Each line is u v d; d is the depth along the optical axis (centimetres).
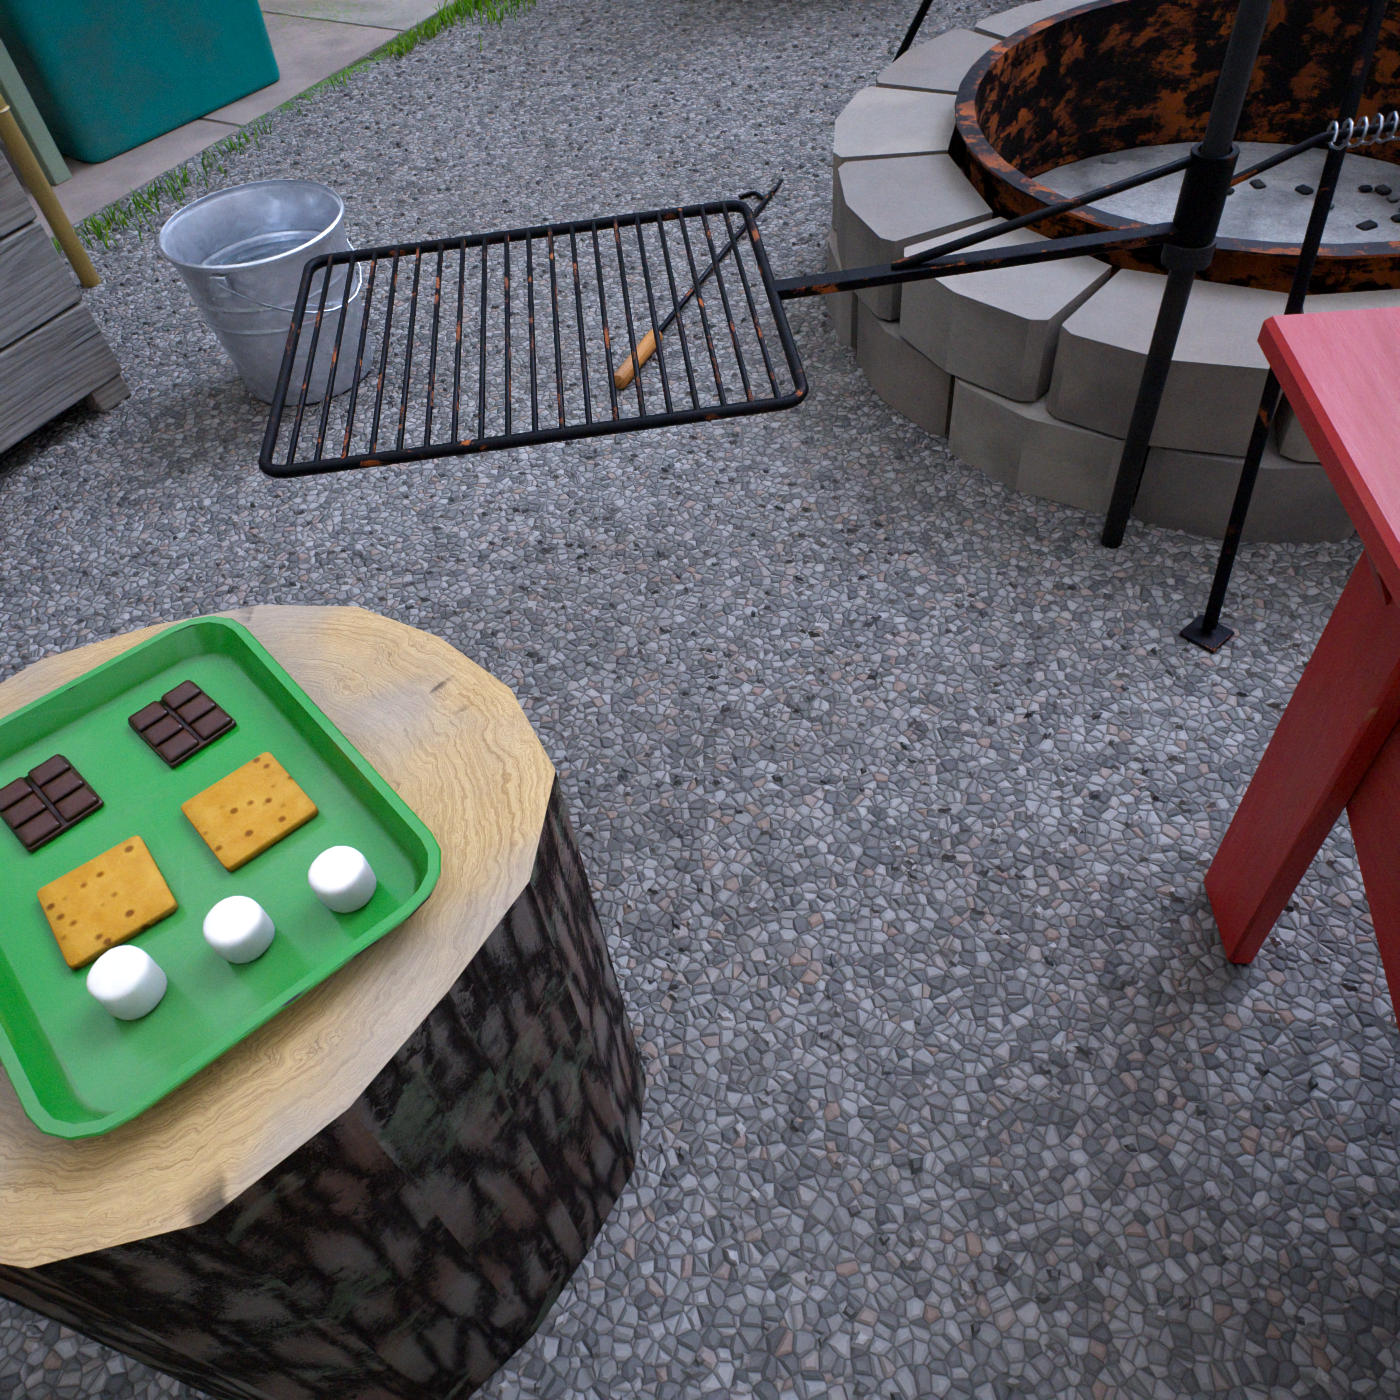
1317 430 64.5
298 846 63.7
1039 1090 97.1
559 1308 89.1
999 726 123.7
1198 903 107.6
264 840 63.3
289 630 76.1
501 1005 63.1
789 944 108.3
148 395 183.8
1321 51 188.3
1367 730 77.9
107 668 71.6
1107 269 140.4
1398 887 78.0
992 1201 91.6
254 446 171.8
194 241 172.7
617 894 113.6
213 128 254.9
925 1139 95.2
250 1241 54.2
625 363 173.6
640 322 186.4
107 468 171.0
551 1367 86.6
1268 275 135.2
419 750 68.1
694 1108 98.6
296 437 100.3
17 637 147.3
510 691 70.7
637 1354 86.6
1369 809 81.5
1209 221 108.8
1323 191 112.9
